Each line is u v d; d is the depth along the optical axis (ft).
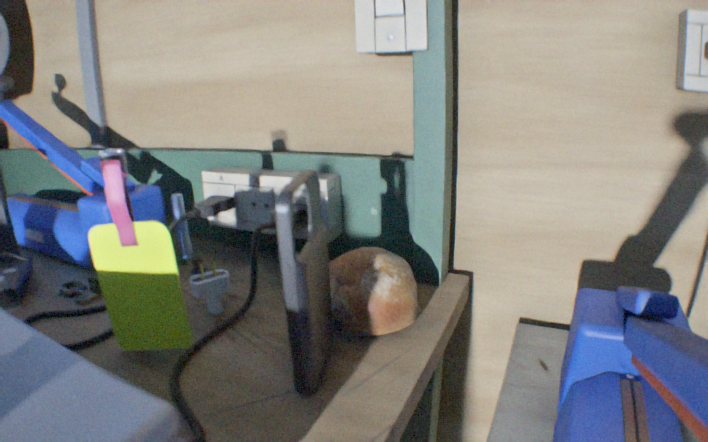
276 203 0.837
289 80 1.732
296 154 1.677
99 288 1.489
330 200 1.565
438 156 1.374
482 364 1.754
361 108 1.638
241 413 0.952
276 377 1.079
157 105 2.101
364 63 1.575
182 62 1.945
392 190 1.546
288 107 1.774
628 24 1.151
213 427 0.906
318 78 1.674
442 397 1.896
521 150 1.430
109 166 0.991
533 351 1.377
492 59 1.376
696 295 1.289
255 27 1.721
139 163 2.100
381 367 1.106
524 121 1.396
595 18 1.190
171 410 0.537
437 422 1.773
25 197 2.154
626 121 1.247
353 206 1.635
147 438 0.495
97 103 2.247
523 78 1.352
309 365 0.957
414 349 1.174
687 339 0.539
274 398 1.003
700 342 0.516
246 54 1.780
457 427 1.915
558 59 1.283
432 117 1.342
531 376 1.258
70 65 2.344
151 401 0.542
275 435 0.887
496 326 1.673
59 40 2.332
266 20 1.689
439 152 1.368
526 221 1.498
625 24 1.155
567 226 1.437
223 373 1.094
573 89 1.292
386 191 1.557
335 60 1.620
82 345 1.178
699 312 1.298
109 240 1.059
